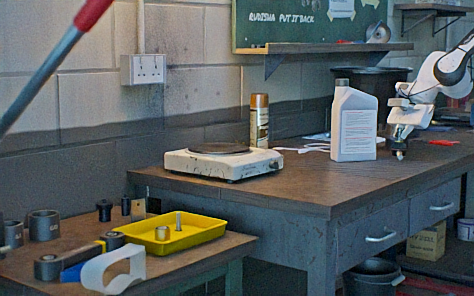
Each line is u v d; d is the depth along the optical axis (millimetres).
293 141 2614
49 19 1768
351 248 1759
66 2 1805
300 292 2890
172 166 1964
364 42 3050
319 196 1696
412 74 3579
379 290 2607
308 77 2780
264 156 1954
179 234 1702
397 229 1975
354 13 2951
